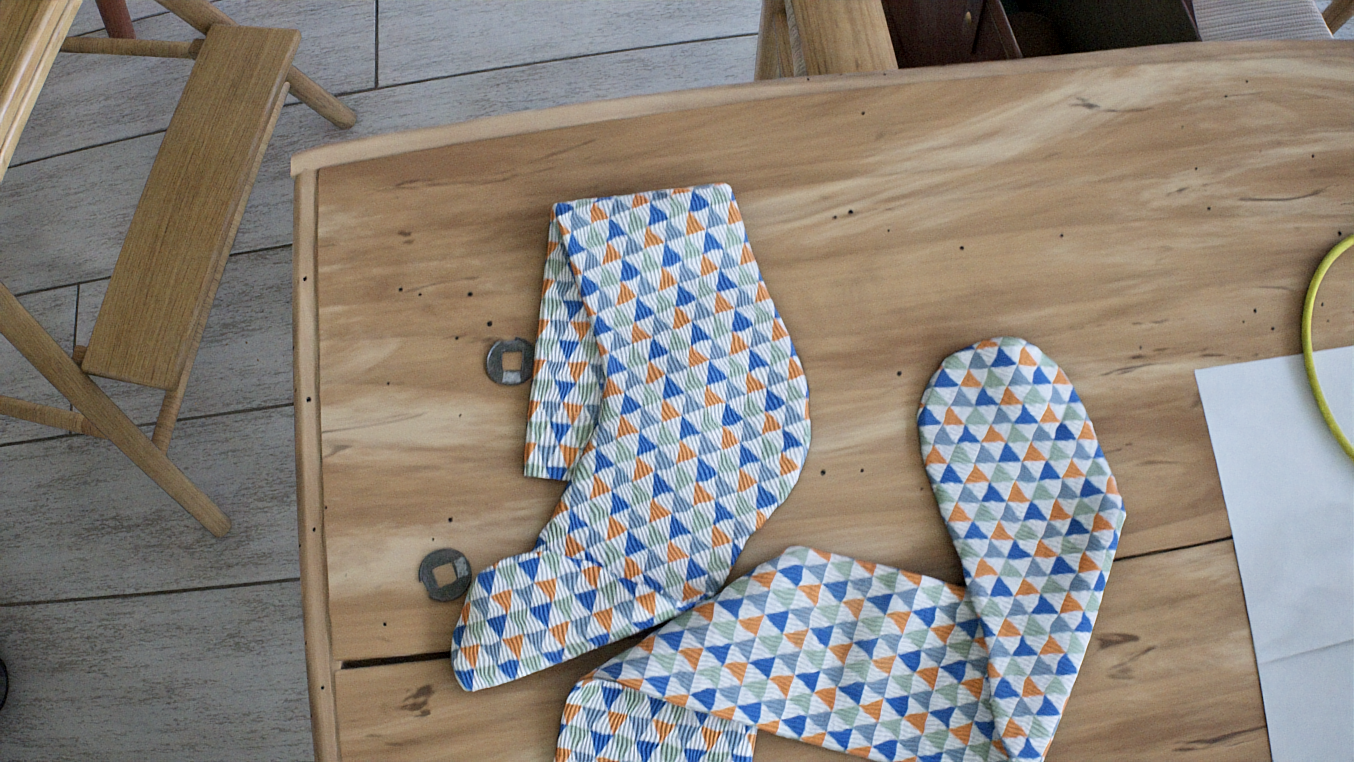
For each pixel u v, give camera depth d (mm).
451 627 582
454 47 1604
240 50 1255
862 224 641
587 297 625
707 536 587
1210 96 661
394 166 667
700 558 584
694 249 628
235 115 1227
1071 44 940
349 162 671
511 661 565
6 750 1312
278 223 1529
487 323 633
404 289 642
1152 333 614
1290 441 591
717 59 1578
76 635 1359
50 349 1095
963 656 559
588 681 556
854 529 588
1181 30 757
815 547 586
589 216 632
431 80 1590
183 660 1346
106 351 1144
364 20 1629
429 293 641
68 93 1624
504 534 596
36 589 1380
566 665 574
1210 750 543
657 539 588
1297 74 665
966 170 650
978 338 618
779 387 610
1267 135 651
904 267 632
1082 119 658
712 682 554
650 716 561
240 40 1260
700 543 586
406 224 655
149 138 1586
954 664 558
